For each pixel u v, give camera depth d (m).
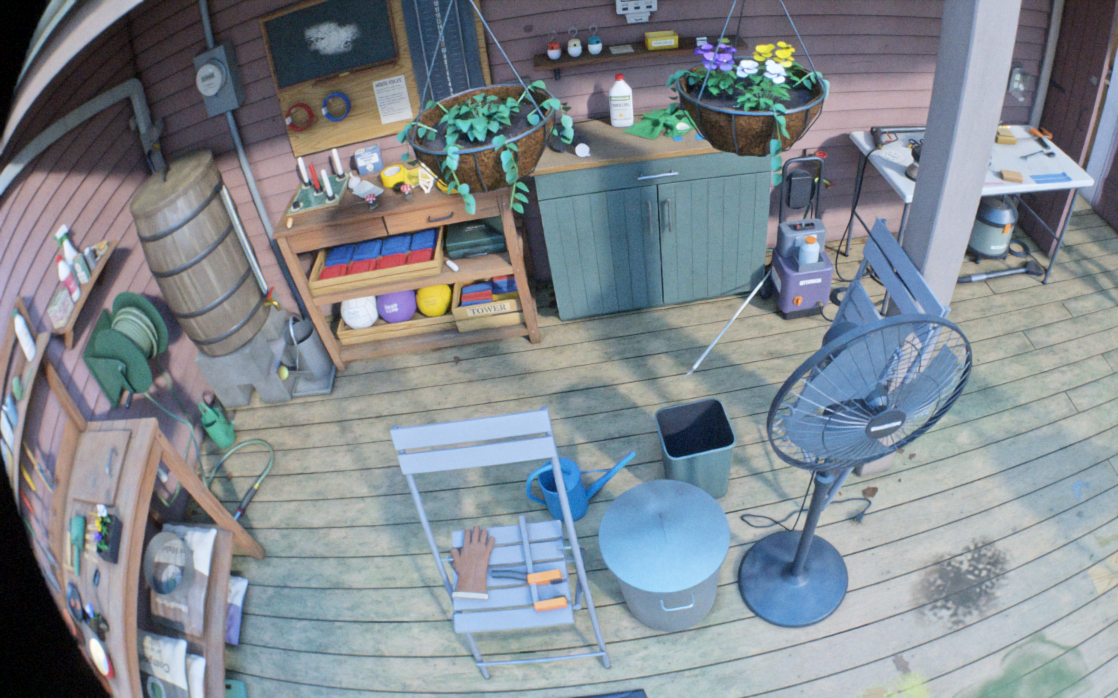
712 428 2.367
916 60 2.922
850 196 3.408
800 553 1.907
